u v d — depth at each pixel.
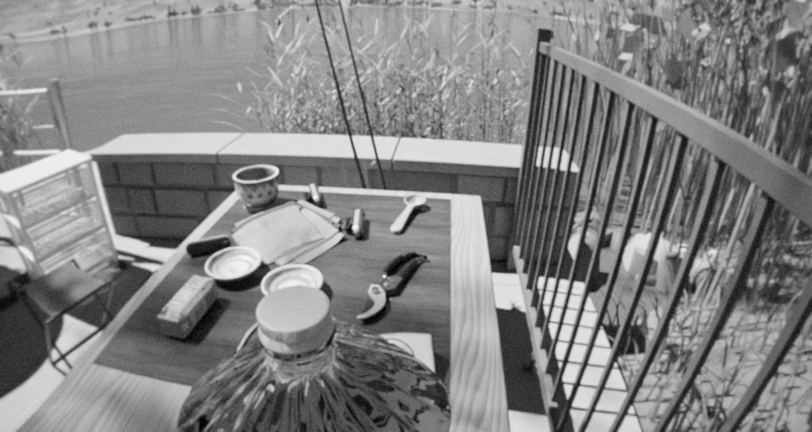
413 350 0.525
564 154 2.174
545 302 1.986
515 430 1.359
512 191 2.071
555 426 1.194
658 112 0.694
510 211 2.117
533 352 1.616
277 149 2.069
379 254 0.775
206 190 2.167
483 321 0.627
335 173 2.080
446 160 1.998
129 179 2.136
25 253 1.603
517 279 2.146
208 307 0.602
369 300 0.644
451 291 0.689
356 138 2.253
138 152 2.040
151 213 2.255
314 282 0.672
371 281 0.701
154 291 0.639
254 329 0.584
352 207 0.938
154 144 2.149
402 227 0.848
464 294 0.683
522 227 2.092
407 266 0.720
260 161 2.032
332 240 0.801
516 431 1.356
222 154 2.022
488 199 2.090
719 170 0.529
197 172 2.100
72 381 0.454
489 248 2.232
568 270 2.231
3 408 1.191
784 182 0.379
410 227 0.868
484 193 2.074
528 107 1.830
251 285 0.674
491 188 2.059
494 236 2.204
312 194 0.935
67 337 1.544
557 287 1.359
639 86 0.774
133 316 0.581
